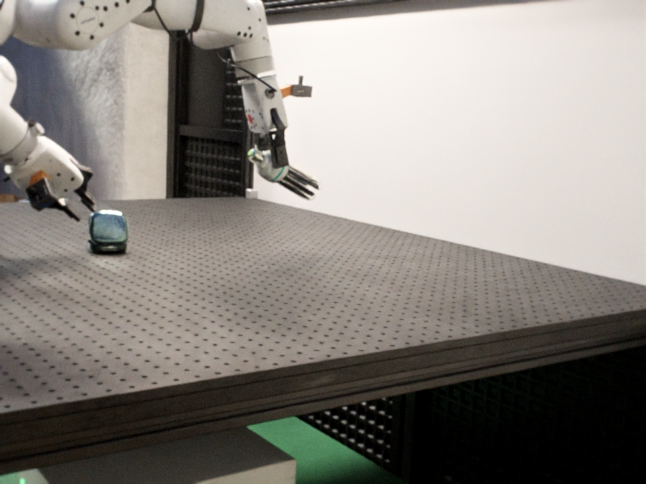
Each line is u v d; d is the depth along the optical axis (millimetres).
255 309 1239
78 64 3691
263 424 2402
